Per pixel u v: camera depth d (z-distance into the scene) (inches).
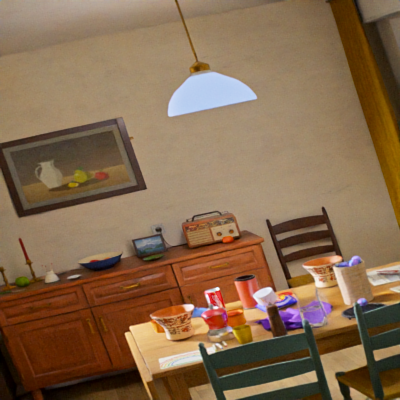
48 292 195.20
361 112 221.89
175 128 215.06
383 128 208.04
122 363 199.27
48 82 209.33
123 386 206.73
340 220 223.65
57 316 196.00
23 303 194.76
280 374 118.43
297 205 221.54
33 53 208.11
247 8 214.98
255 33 215.88
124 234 215.56
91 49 210.15
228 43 215.09
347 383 134.44
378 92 202.63
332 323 133.67
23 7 138.60
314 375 186.07
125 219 215.25
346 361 190.82
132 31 211.24
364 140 222.69
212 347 134.39
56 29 178.10
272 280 203.71
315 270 155.97
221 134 216.93
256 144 218.50
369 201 224.39
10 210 210.78
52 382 198.05
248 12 215.12
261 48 216.46
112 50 210.94
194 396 188.78
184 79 214.27
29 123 209.56
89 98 211.20
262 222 220.56
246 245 200.56
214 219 205.76
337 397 169.43
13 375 214.52
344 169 222.57
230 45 215.21
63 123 210.81
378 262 226.32
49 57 208.79
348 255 224.87
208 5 192.81
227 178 218.17
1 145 208.10
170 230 217.20
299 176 220.93
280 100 218.40
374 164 223.68
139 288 198.58
